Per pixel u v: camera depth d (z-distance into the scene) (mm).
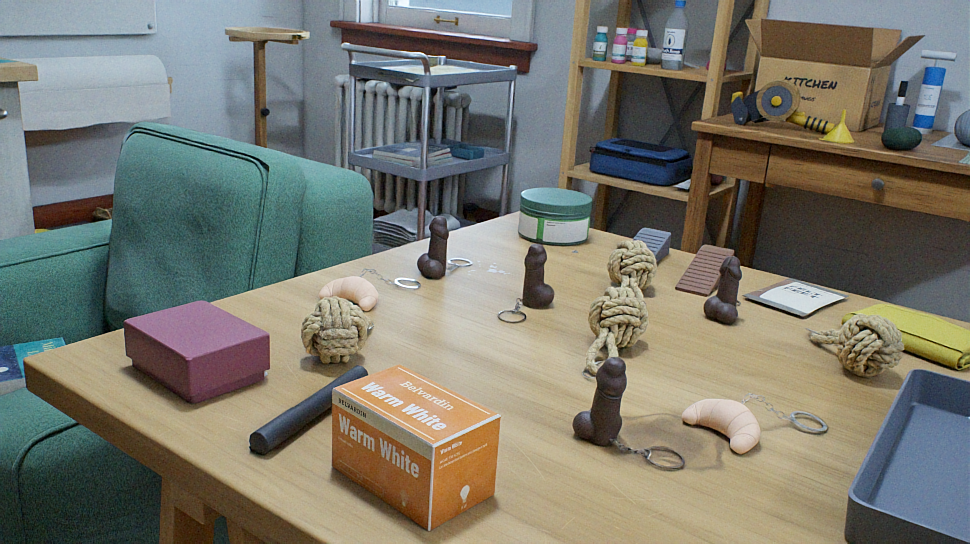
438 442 522
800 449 666
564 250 1122
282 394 698
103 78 2997
